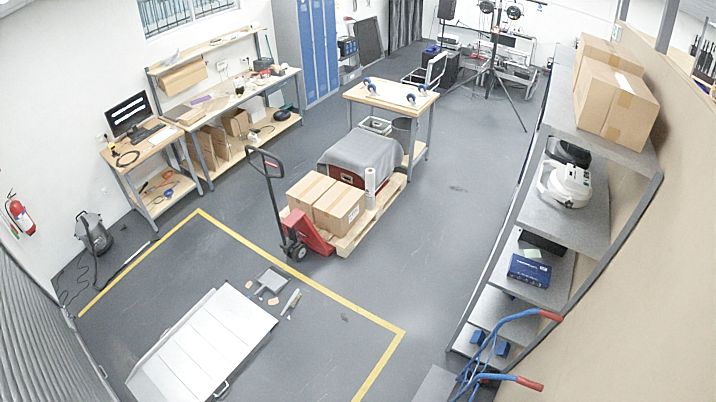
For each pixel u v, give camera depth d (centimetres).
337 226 286.6
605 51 99.7
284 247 273.6
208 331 237.5
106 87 271.1
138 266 288.6
